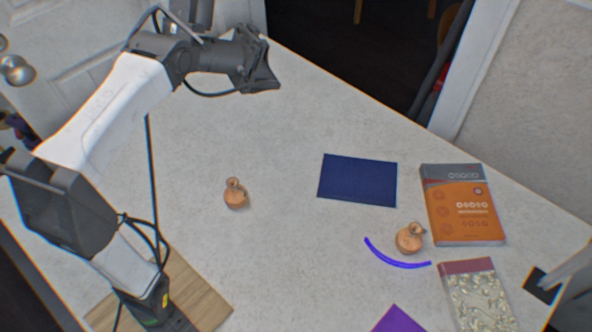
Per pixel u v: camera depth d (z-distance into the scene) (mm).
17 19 957
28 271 871
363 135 1073
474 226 884
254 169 1015
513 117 1028
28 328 1536
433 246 888
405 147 1048
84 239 463
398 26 2579
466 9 1154
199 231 918
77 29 1070
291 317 805
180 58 543
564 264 739
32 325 1542
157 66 517
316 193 959
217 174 1008
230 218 936
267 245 895
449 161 1020
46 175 459
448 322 794
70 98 1183
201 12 586
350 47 2465
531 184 1130
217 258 879
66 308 824
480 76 995
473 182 951
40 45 1026
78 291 841
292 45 2484
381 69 2347
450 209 910
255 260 875
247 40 649
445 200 924
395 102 2192
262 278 852
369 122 1099
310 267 864
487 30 910
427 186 945
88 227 463
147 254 887
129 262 606
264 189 980
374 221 925
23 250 900
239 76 672
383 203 942
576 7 775
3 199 975
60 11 1012
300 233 911
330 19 2632
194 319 792
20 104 1078
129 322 790
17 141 2046
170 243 901
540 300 813
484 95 1044
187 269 851
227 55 638
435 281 842
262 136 1076
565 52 842
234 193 909
